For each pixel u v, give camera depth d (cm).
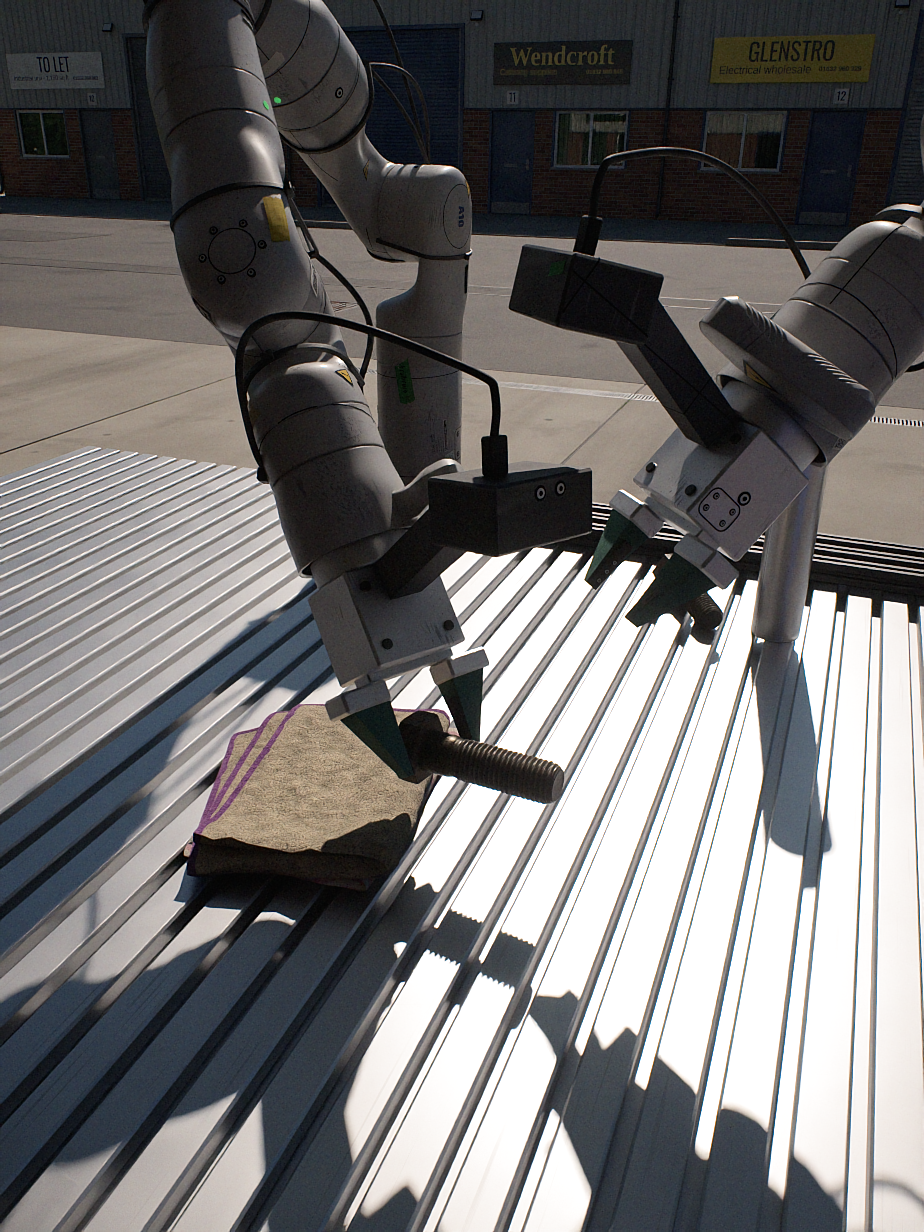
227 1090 42.6
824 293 49.0
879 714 72.6
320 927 51.6
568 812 60.9
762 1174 39.4
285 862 53.9
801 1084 43.3
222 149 55.6
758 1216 37.9
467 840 58.3
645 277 43.7
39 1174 40.3
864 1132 42.5
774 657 80.2
